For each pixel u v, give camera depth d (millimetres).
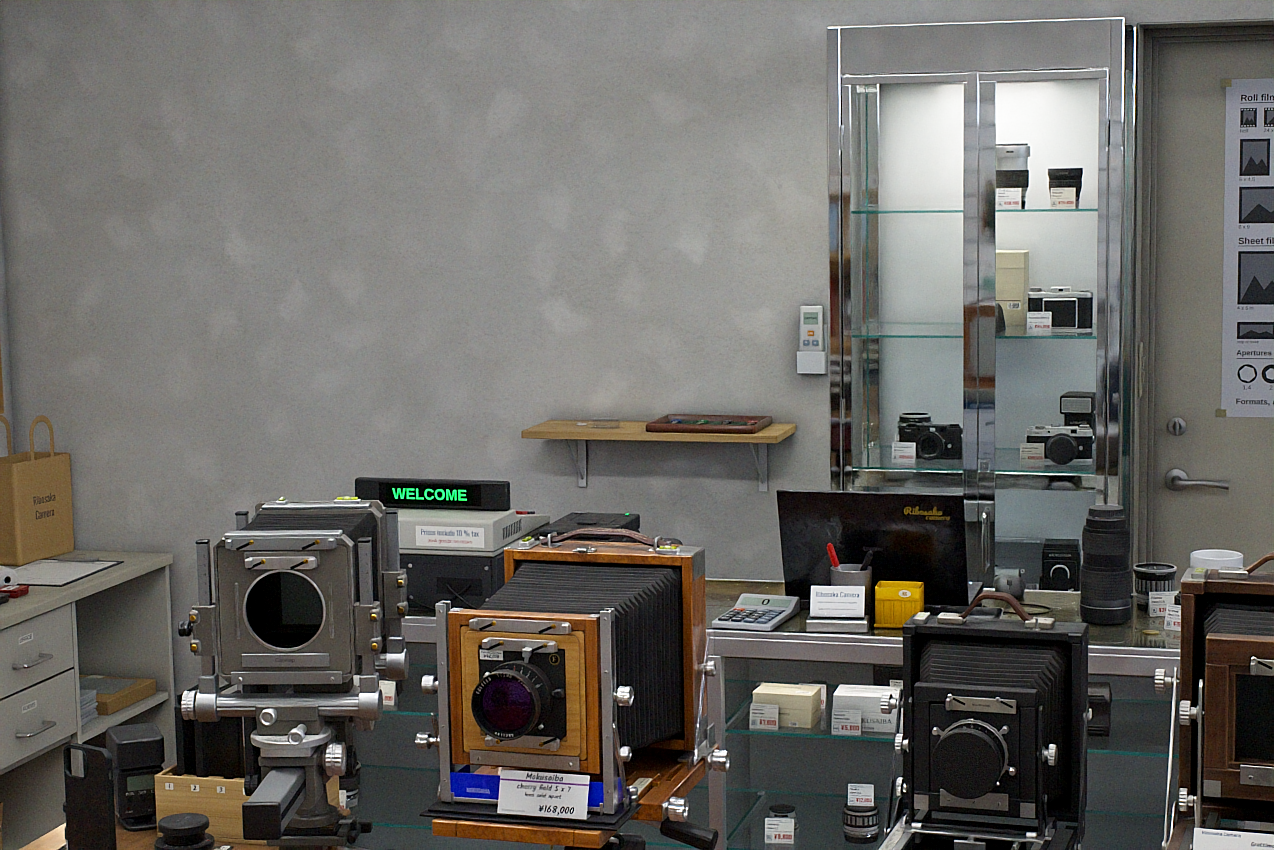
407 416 5374
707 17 5052
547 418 5276
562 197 5199
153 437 5569
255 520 2499
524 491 5315
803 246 5056
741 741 4232
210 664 2380
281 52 5347
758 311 5103
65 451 5643
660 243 5147
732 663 4217
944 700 2392
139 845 3023
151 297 5523
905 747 2416
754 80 5040
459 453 5349
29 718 4933
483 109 5225
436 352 5333
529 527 4120
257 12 5352
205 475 5543
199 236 5467
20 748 4899
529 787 2363
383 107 5293
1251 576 2307
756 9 5019
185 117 5438
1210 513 5135
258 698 2380
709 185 5099
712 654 3765
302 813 2474
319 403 5433
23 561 5411
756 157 5061
